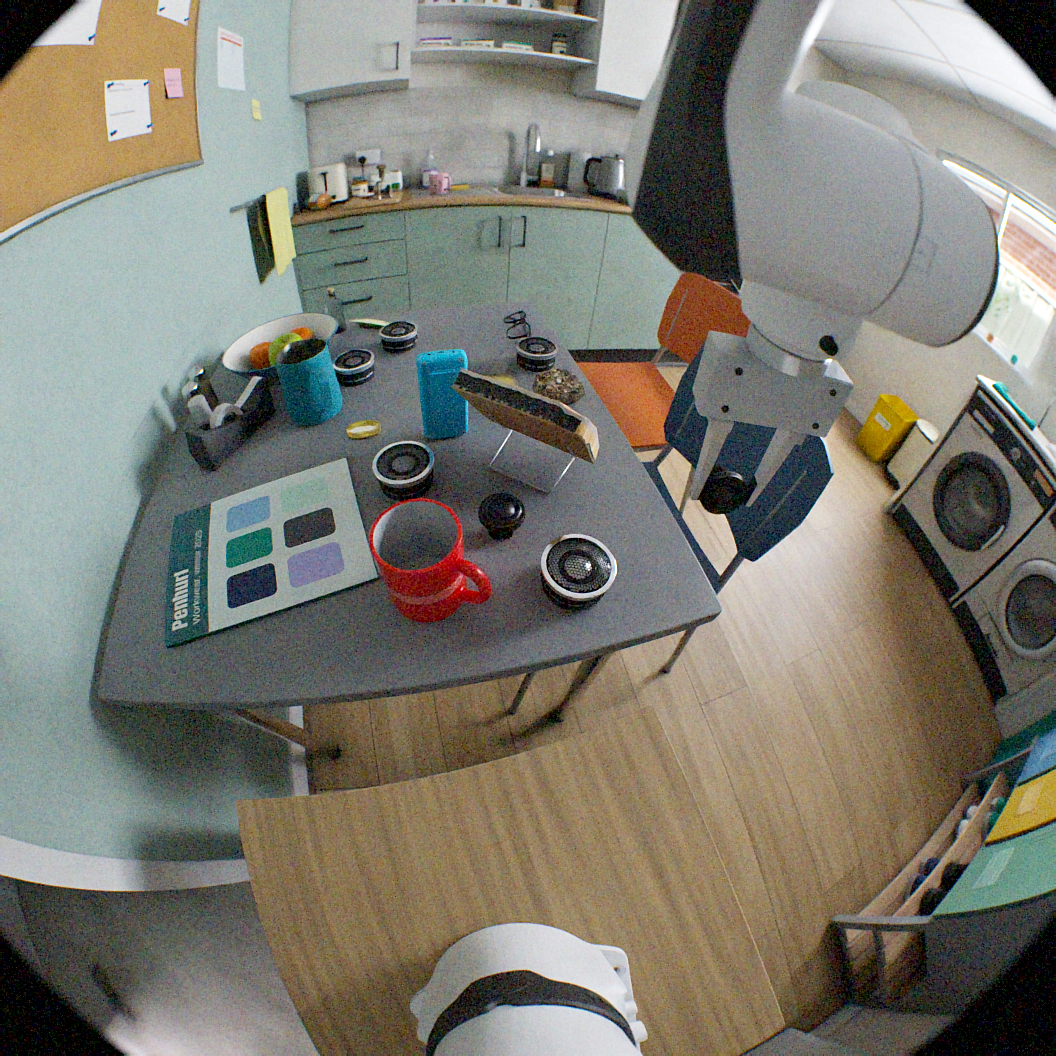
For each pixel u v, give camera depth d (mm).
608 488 519
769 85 57
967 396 1005
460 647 372
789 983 391
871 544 1452
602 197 1585
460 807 288
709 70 60
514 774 311
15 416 195
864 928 383
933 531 1321
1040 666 620
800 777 851
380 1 632
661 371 2201
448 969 169
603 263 1632
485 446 557
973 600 1073
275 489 476
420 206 1261
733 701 1026
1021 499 803
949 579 1226
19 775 107
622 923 218
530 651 374
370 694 338
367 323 786
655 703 1028
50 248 187
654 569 442
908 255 82
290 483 484
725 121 76
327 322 704
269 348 611
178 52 208
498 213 1369
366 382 650
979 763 698
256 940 471
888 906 465
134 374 439
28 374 208
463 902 230
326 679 337
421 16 816
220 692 309
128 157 258
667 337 1190
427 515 379
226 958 394
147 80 188
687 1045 108
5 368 166
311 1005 128
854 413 2194
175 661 318
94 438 350
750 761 902
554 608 406
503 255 1519
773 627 1188
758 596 1267
